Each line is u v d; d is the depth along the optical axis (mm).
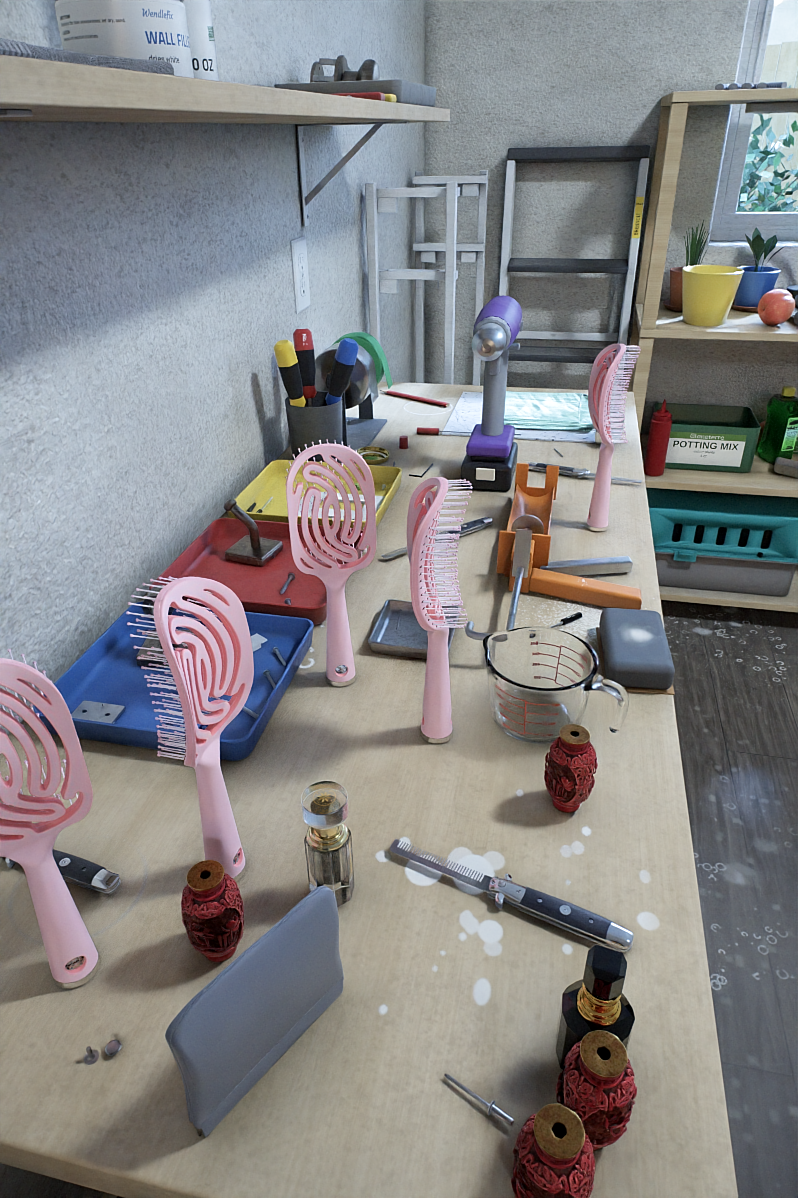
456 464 1273
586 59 2030
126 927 539
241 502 1116
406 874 572
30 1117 435
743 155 2141
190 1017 379
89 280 771
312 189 1301
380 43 1679
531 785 647
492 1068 453
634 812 619
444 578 634
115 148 791
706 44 1961
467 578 948
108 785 657
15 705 403
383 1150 417
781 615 2377
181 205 930
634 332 2279
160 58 586
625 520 1078
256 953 406
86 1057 462
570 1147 352
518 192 2218
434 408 1532
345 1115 433
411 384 1681
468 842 597
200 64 687
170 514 976
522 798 635
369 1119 431
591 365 2410
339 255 1543
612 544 1017
